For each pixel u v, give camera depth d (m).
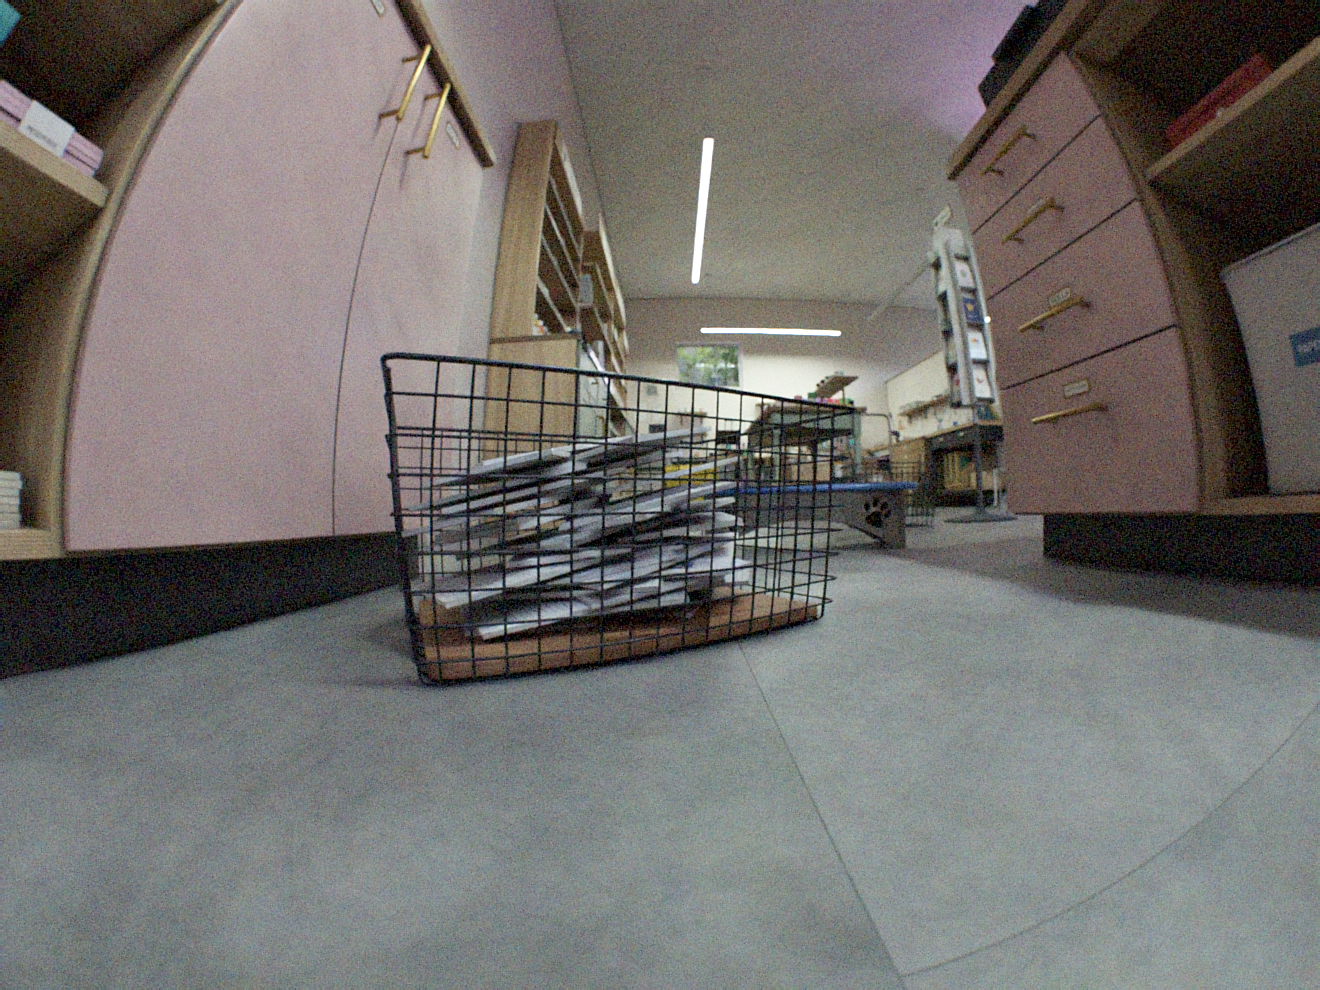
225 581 0.351
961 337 2.195
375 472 0.579
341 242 0.462
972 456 4.875
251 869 0.085
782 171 4.456
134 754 0.106
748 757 0.225
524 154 2.058
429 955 0.080
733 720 0.273
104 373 0.170
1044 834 0.117
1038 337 0.720
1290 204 0.270
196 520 0.272
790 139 3.929
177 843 0.075
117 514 0.186
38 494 0.129
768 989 0.079
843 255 6.251
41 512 0.128
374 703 0.259
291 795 0.138
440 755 0.209
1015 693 0.252
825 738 0.239
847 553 1.168
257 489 0.354
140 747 0.114
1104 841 0.098
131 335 0.192
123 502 0.193
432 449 0.301
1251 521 0.331
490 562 1.075
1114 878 0.078
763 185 4.729
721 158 4.276
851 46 2.682
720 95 3.375
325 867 0.103
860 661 0.366
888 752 0.213
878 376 7.839
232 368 0.314
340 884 0.098
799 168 4.384
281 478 0.391
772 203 5.078
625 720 0.275
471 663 0.321
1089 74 0.433
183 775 0.114
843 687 0.314
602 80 3.148
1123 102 0.432
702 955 0.094
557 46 2.546
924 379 6.464
